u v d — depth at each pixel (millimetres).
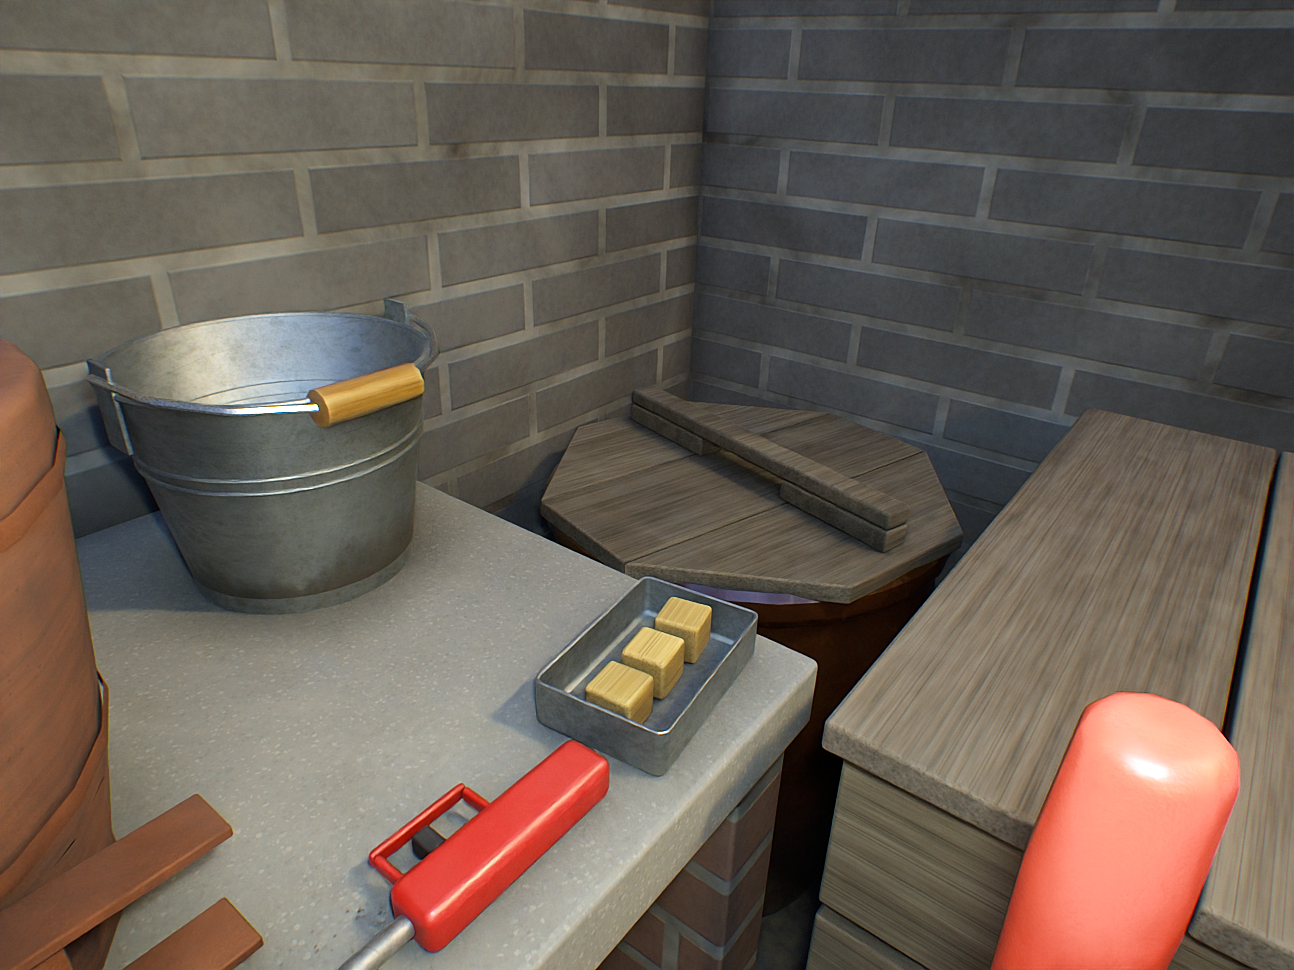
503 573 573
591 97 895
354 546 520
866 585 697
